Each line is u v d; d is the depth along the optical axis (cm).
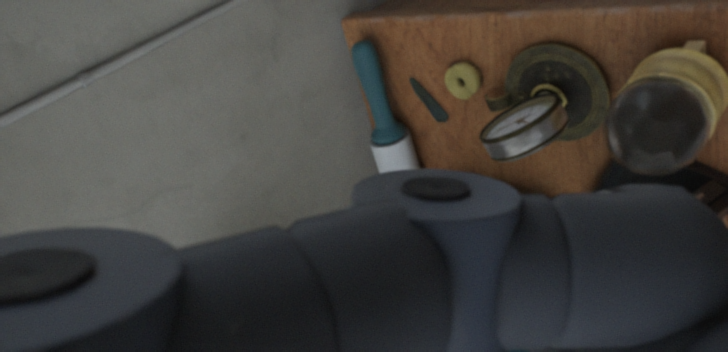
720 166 52.6
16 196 48.0
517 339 5.5
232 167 63.7
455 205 5.3
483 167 69.0
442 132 69.7
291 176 70.5
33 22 47.3
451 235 5.0
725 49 47.2
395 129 70.0
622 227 5.5
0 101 46.3
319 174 74.1
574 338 5.6
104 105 52.3
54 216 50.4
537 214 5.5
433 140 71.3
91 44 50.8
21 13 46.6
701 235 5.5
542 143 49.7
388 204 5.2
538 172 64.6
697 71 43.8
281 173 69.2
